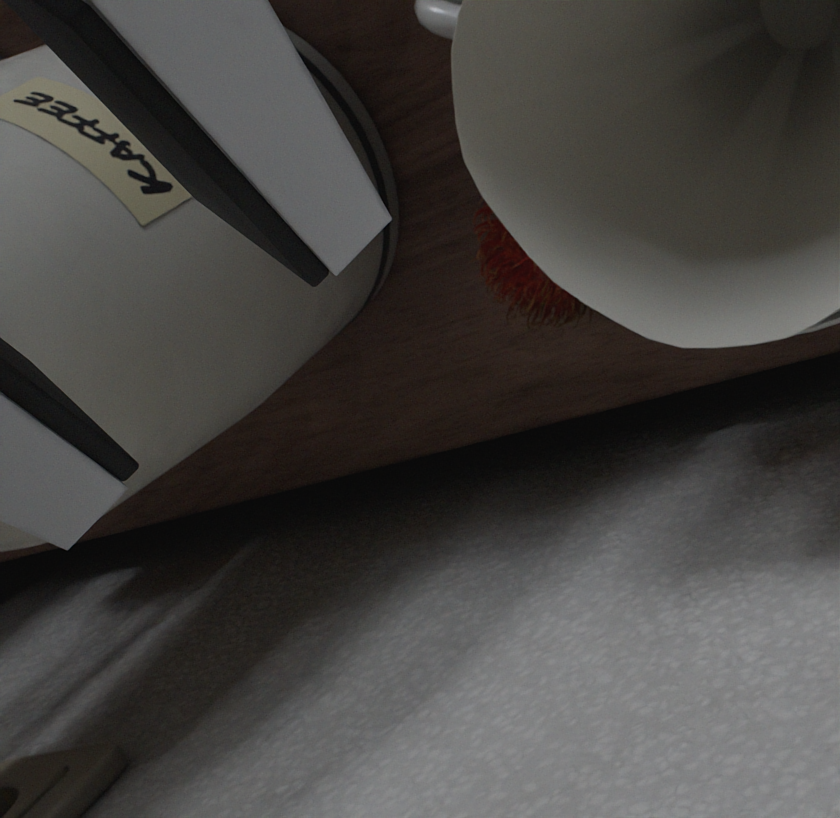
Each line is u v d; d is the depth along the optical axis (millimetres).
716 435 599
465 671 506
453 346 618
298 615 609
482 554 588
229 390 512
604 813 400
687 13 461
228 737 535
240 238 500
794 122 466
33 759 561
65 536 130
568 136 443
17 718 633
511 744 451
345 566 636
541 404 618
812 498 515
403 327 621
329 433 662
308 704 532
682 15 460
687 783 397
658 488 576
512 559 572
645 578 513
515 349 609
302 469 677
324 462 671
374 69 566
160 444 488
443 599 565
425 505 662
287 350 537
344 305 571
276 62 121
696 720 422
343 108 559
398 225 591
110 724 588
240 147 123
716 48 472
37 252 441
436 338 618
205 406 502
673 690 441
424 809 439
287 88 123
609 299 437
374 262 581
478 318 607
